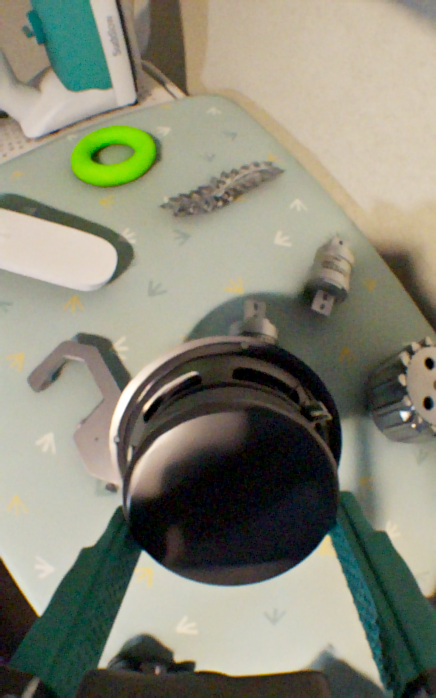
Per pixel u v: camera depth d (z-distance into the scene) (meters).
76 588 0.089
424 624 0.062
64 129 0.315
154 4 0.354
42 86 0.295
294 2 0.211
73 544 0.189
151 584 0.188
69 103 0.288
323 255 0.246
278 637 0.185
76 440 0.197
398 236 0.290
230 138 0.304
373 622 0.074
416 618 0.065
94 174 0.254
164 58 0.428
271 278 0.260
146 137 0.270
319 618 0.191
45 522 0.190
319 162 0.323
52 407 0.213
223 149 0.298
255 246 0.267
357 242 0.283
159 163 0.283
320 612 0.193
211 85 0.386
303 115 0.301
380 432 0.236
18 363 0.218
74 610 0.079
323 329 0.253
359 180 0.294
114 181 0.260
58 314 0.231
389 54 0.186
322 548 0.207
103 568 0.101
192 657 0.174
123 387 0.223
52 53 0.242
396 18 0.158
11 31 0.322
